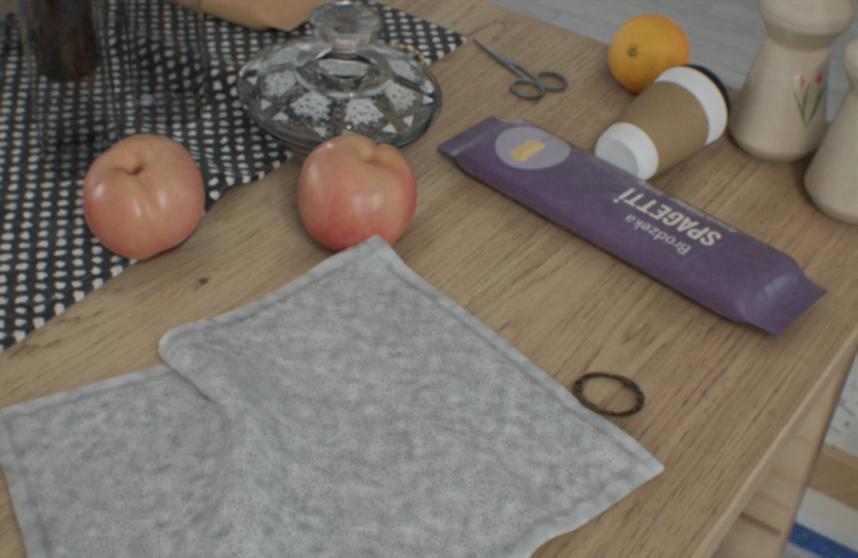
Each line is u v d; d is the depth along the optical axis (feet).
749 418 2.638
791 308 2.839
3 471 2.429
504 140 3.202
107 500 2.379
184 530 2.322
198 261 2.947
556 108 3.523
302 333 2.755
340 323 2.785
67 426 2.517
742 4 9.478
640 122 3.160
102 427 2.519
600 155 3.214
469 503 2.395
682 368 2.744
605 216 2.996
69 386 2.621
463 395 2.622
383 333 2.766
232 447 2.412
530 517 2.353
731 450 2.567
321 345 2.728
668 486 2.486
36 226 2.997
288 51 3.248
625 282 2.958
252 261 2.956
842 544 5.598
